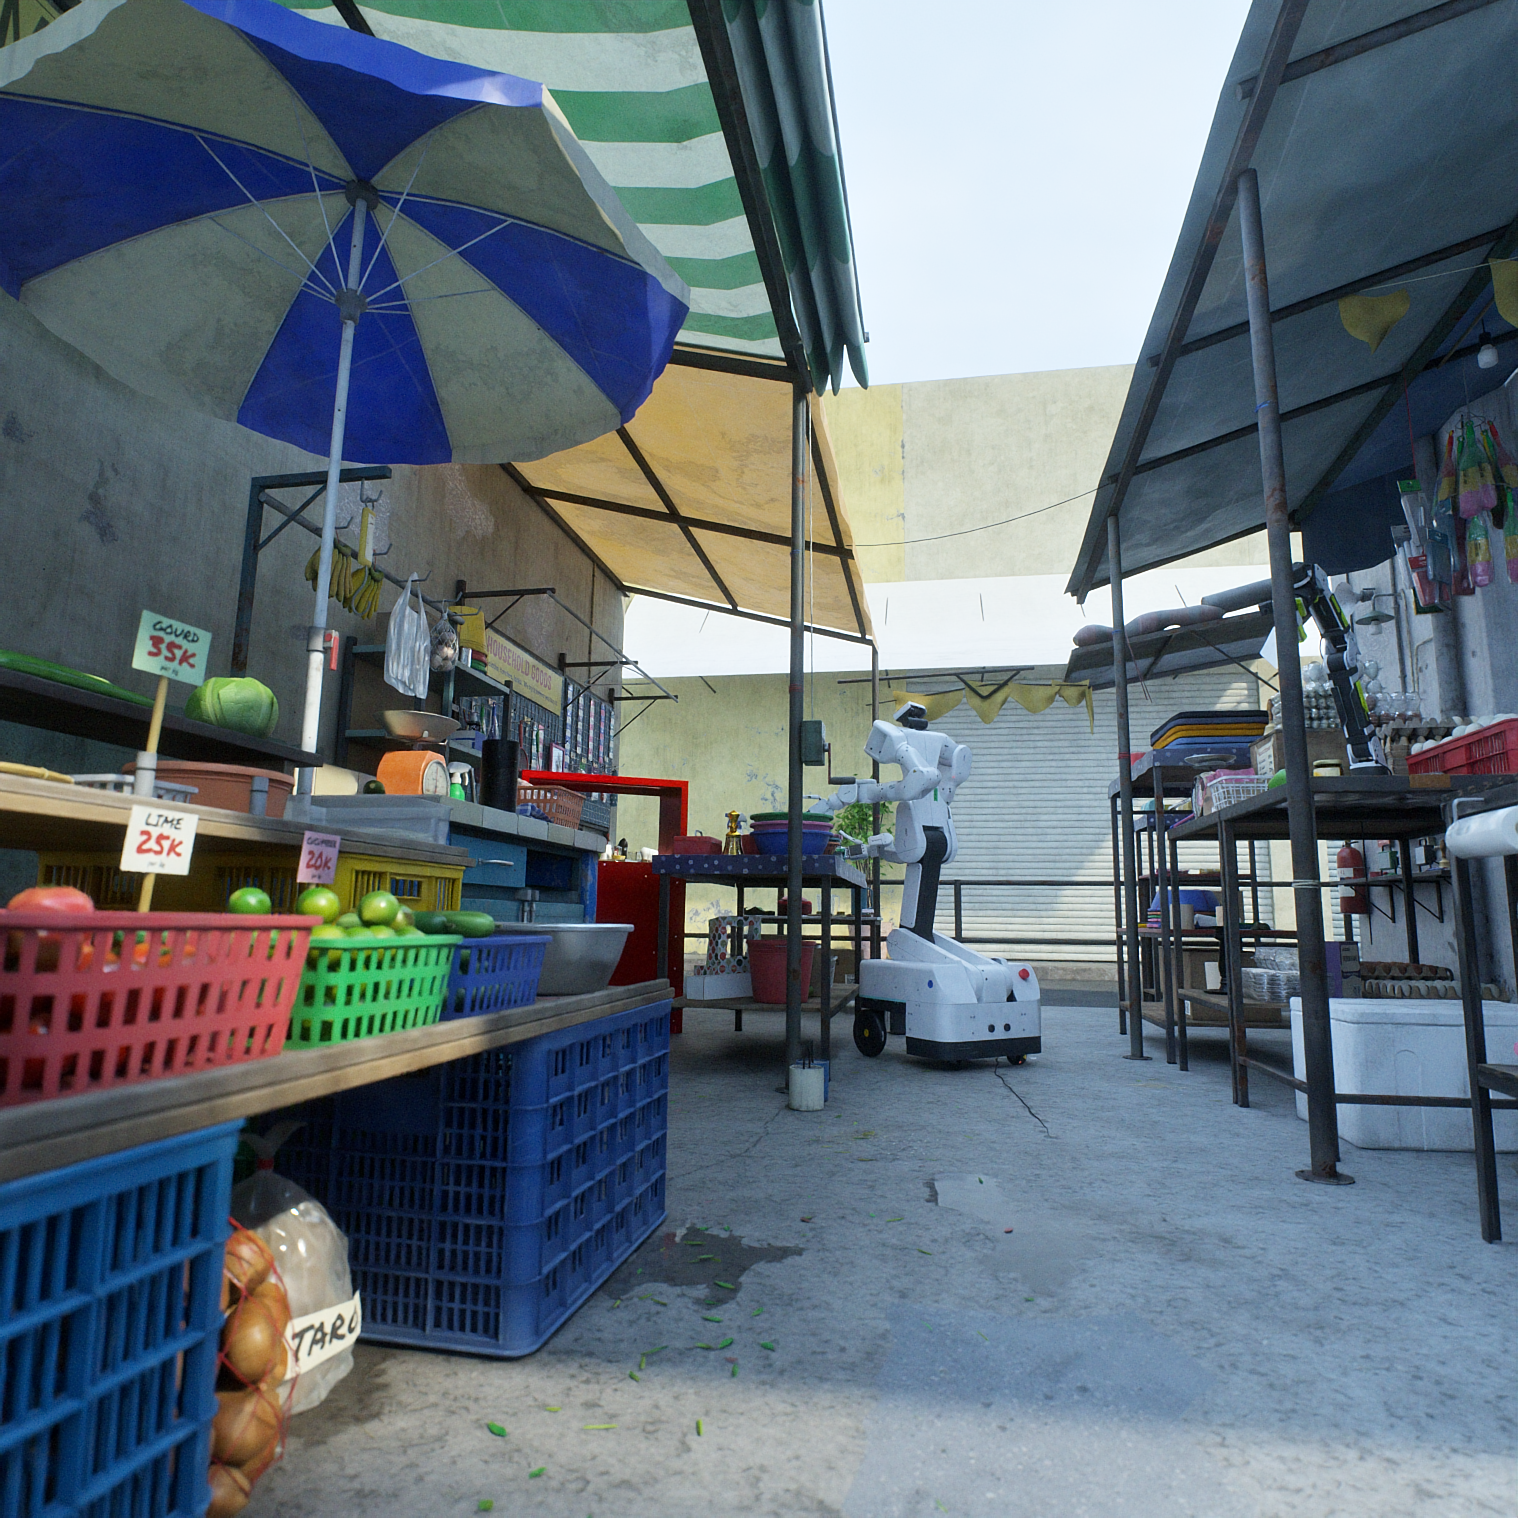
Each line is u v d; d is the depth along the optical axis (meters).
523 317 2.737
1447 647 4.268
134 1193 0.590
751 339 3.300
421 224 2.498
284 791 1.503
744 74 1.784
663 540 5.762
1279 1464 0.941
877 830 6.431
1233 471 4.186
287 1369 0.916
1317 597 2.647
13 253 2.225
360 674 3.862
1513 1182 1.996
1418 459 4.438
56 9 2.518
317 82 1.961
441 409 3.055
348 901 1.513
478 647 4.293
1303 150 2.441
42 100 1.901
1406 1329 1.261
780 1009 3.299
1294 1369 1.147
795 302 2.457
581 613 6.366
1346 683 2.709
